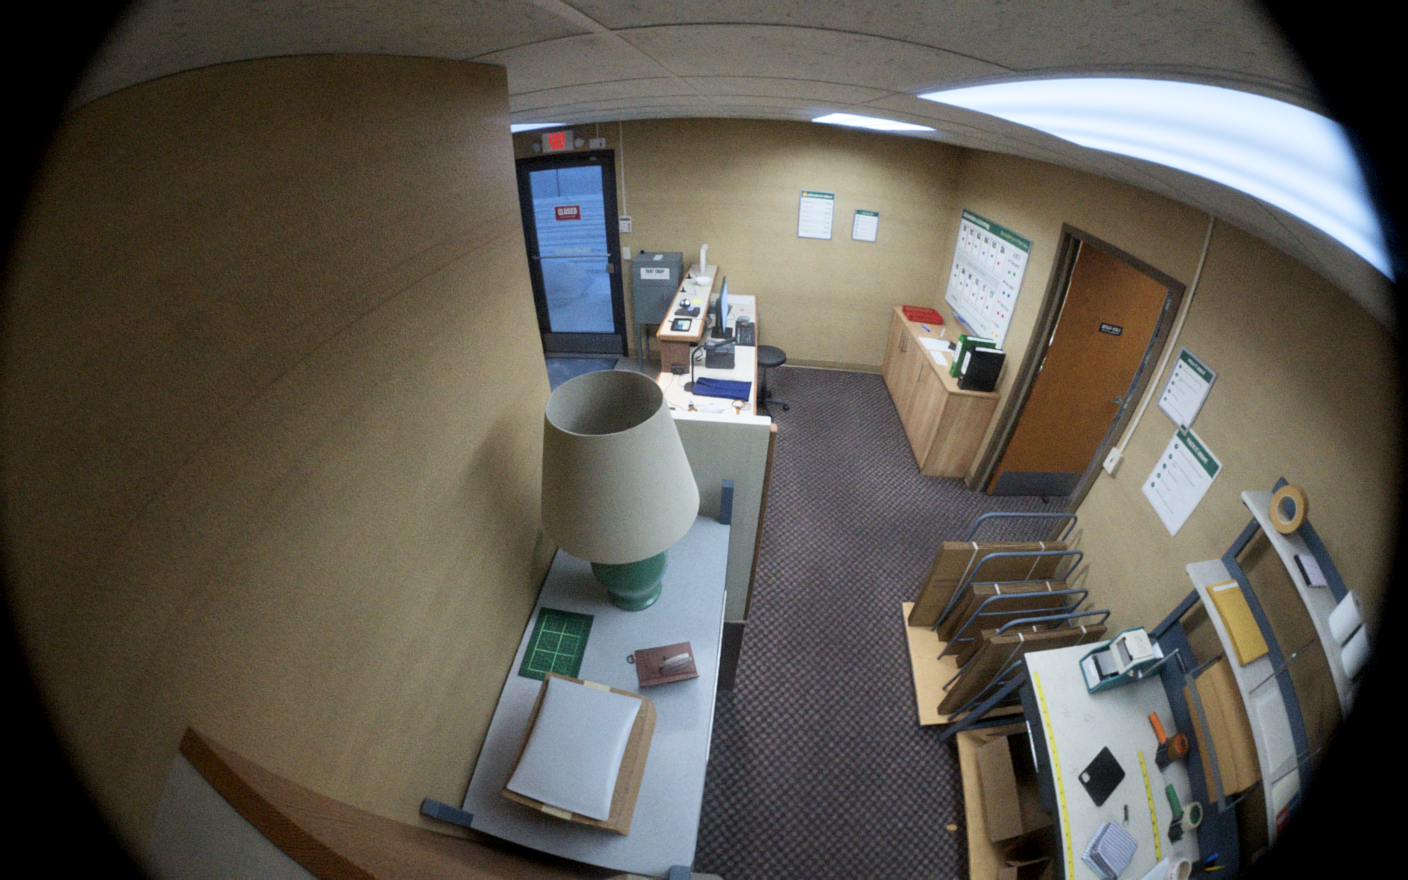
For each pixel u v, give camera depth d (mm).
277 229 291
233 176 220
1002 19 248
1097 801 701
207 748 162
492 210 687
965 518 2903
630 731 639
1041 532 2726
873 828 1404
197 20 74
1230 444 869
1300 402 522
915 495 3116
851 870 1255
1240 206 453
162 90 105
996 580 1956
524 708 768
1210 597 710
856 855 1311
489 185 661
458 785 600
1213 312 930
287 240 307
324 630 380
